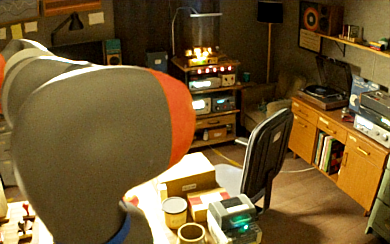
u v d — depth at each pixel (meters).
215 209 1.013
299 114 2.922
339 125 2.414
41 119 0.250
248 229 0.992
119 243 0.336
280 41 3.754
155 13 3.214
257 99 3.531
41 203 0.264
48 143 0.244
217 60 3.077
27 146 0.248
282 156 1.857
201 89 3.149
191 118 0.354
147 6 3.107
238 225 1.004
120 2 3.018
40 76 0.397
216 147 3.485
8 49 0.559
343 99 2.710
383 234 1.893
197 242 0.953
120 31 3.141
